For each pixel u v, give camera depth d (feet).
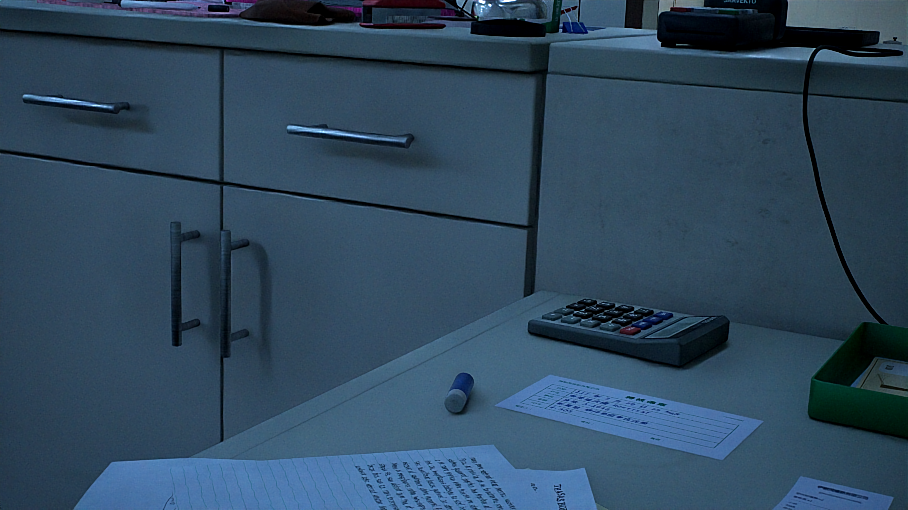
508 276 4.245
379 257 4.488
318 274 4.635
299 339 4.733
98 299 5.214
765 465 2.643
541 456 2.642
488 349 3.377
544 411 2.908
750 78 3.660
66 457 5.482
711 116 3.736
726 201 3.760
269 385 4.845
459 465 2.568
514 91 4.111
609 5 11.495
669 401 3.013
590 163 3.954
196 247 4.901
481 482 2.481
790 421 2.915
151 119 4.897
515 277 4.233
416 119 4.312
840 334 3.664
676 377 3.204
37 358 5.460
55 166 5.198
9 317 5.501
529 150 4.123
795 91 3.605
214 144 4.765
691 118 3.768
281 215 4.670
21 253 5.391
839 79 3.537
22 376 5.528
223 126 4.757
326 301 4.639
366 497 2.392
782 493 2.501
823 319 3.681
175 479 2.440
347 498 2.384
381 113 4.376
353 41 4.303
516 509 2.361
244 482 2.440
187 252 4.929
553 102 3.979
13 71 5.219
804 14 24.687
